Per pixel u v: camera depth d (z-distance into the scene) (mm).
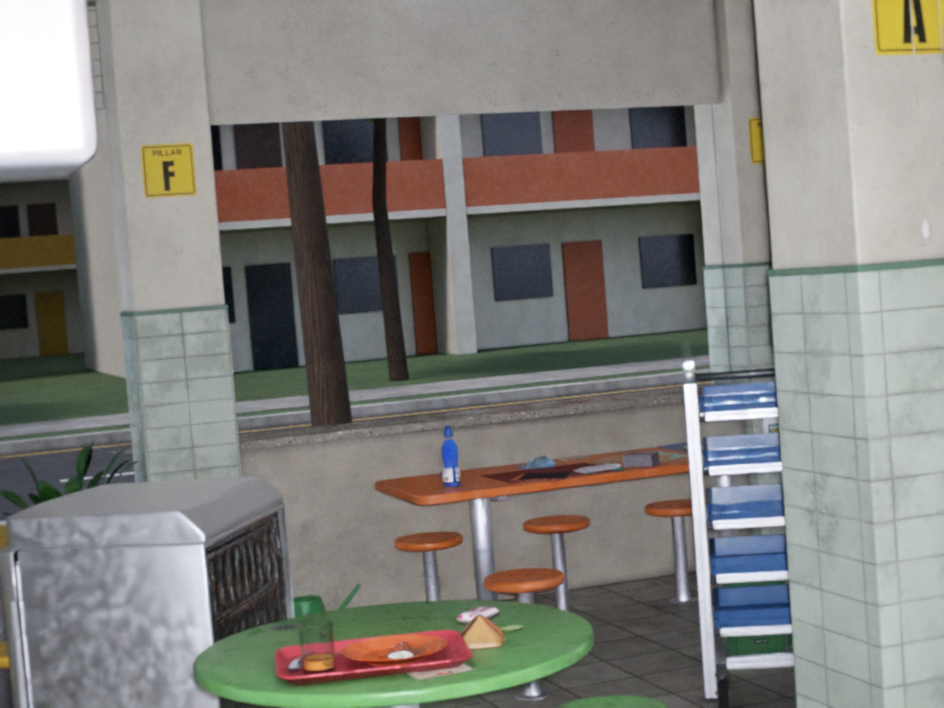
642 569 8009
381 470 7543
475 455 7699
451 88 7628
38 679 4593
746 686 5868
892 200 3846
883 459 3844
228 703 4596
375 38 7497
